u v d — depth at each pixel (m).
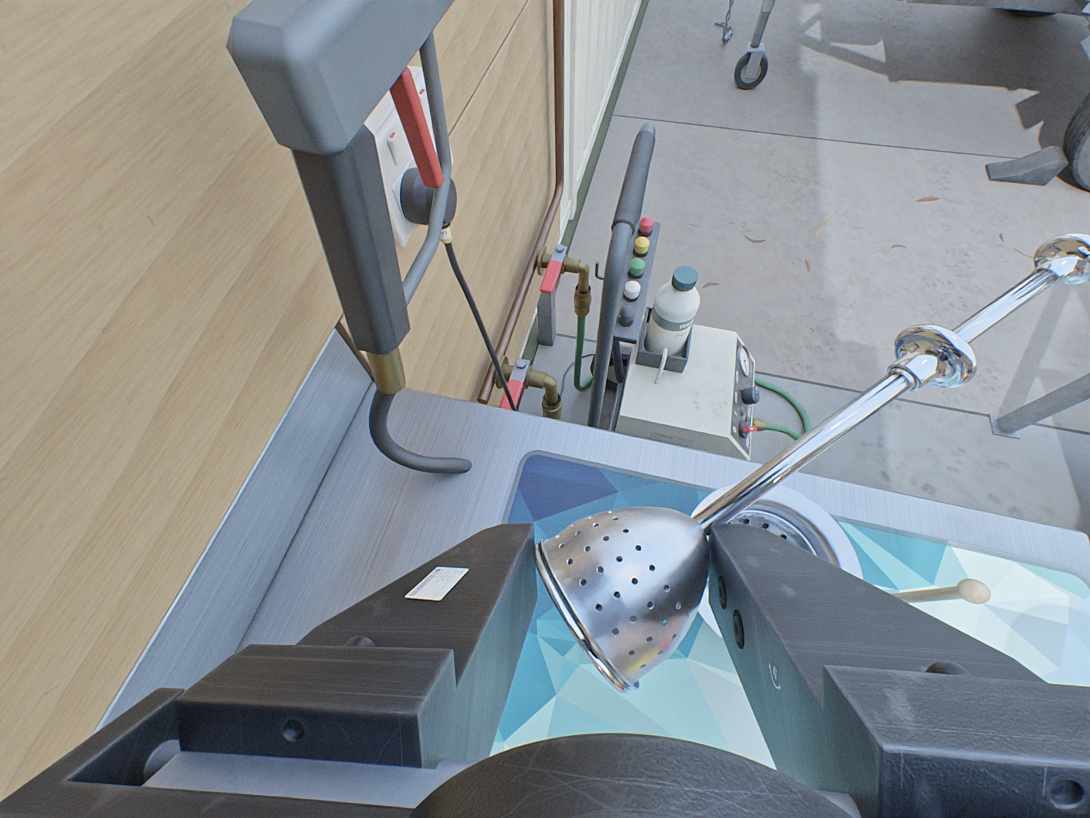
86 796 0.053
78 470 0.198
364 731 0.056
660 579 0.112
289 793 0.053
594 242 1.735
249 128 0.243
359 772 0.055
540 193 0.872
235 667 0.065
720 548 0.116
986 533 0.344
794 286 1.607
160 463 0.233
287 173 0.273
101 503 0.210
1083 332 1.480
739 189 1.858
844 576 0.096
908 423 1.346
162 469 0.235
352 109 0.172
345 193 0.191
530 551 0.131
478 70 0.497
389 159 0.313
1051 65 2.203
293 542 0.355
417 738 0.055
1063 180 1.821
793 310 1.556
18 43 0.155
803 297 1.582
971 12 2.464
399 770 0.055
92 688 0.225
